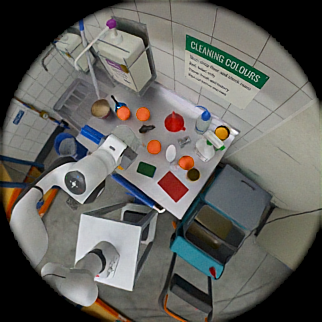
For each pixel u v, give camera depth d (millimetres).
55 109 1502
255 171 1049
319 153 477
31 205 311
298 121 444
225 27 337
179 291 684
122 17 499
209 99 678
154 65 696
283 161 705
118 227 823
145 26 489
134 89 743
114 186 1736
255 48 339
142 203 1674
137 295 1529
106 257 715
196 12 340
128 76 645
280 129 539
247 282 1442
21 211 283
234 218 989
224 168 1045
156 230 1621
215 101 663
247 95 503
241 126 700
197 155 787
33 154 1670
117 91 899
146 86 770
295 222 1074
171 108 849
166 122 814
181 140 810
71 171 356
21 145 1455
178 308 1467
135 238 806
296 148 560
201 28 383
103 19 558
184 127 822
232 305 1413
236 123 706
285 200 1123
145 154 823
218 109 702
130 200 1695
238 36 339
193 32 412
